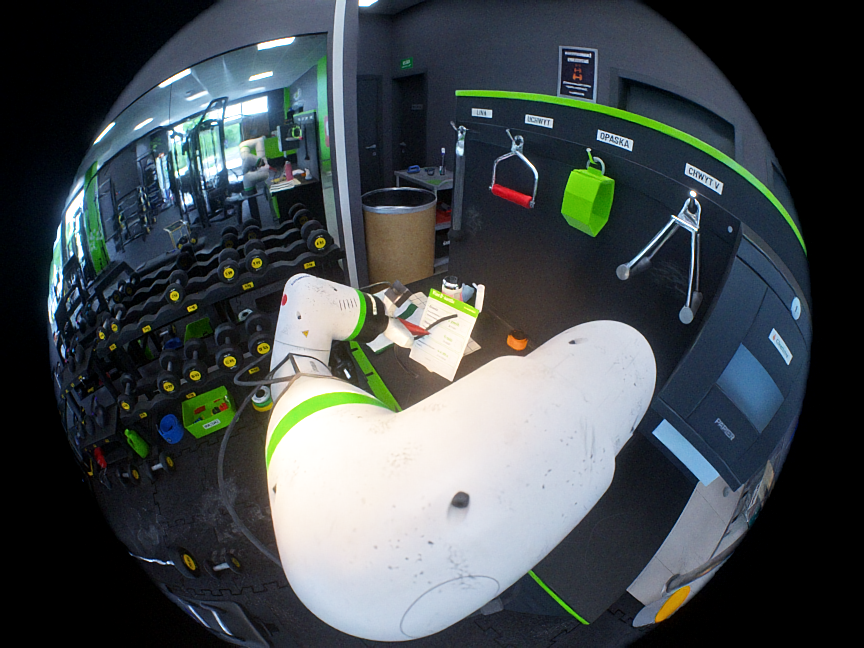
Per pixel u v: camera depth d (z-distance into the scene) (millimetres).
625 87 1210
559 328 839
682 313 371
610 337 189
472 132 792
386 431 138
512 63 1728
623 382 164
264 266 1468
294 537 94
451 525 96
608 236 604
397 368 851
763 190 205
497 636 740
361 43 2571
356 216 1982
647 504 493
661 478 539
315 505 103
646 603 622
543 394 141
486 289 1079
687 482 505
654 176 441
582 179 502
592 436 129
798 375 107
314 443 143
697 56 414
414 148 3596
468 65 2082
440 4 1829
